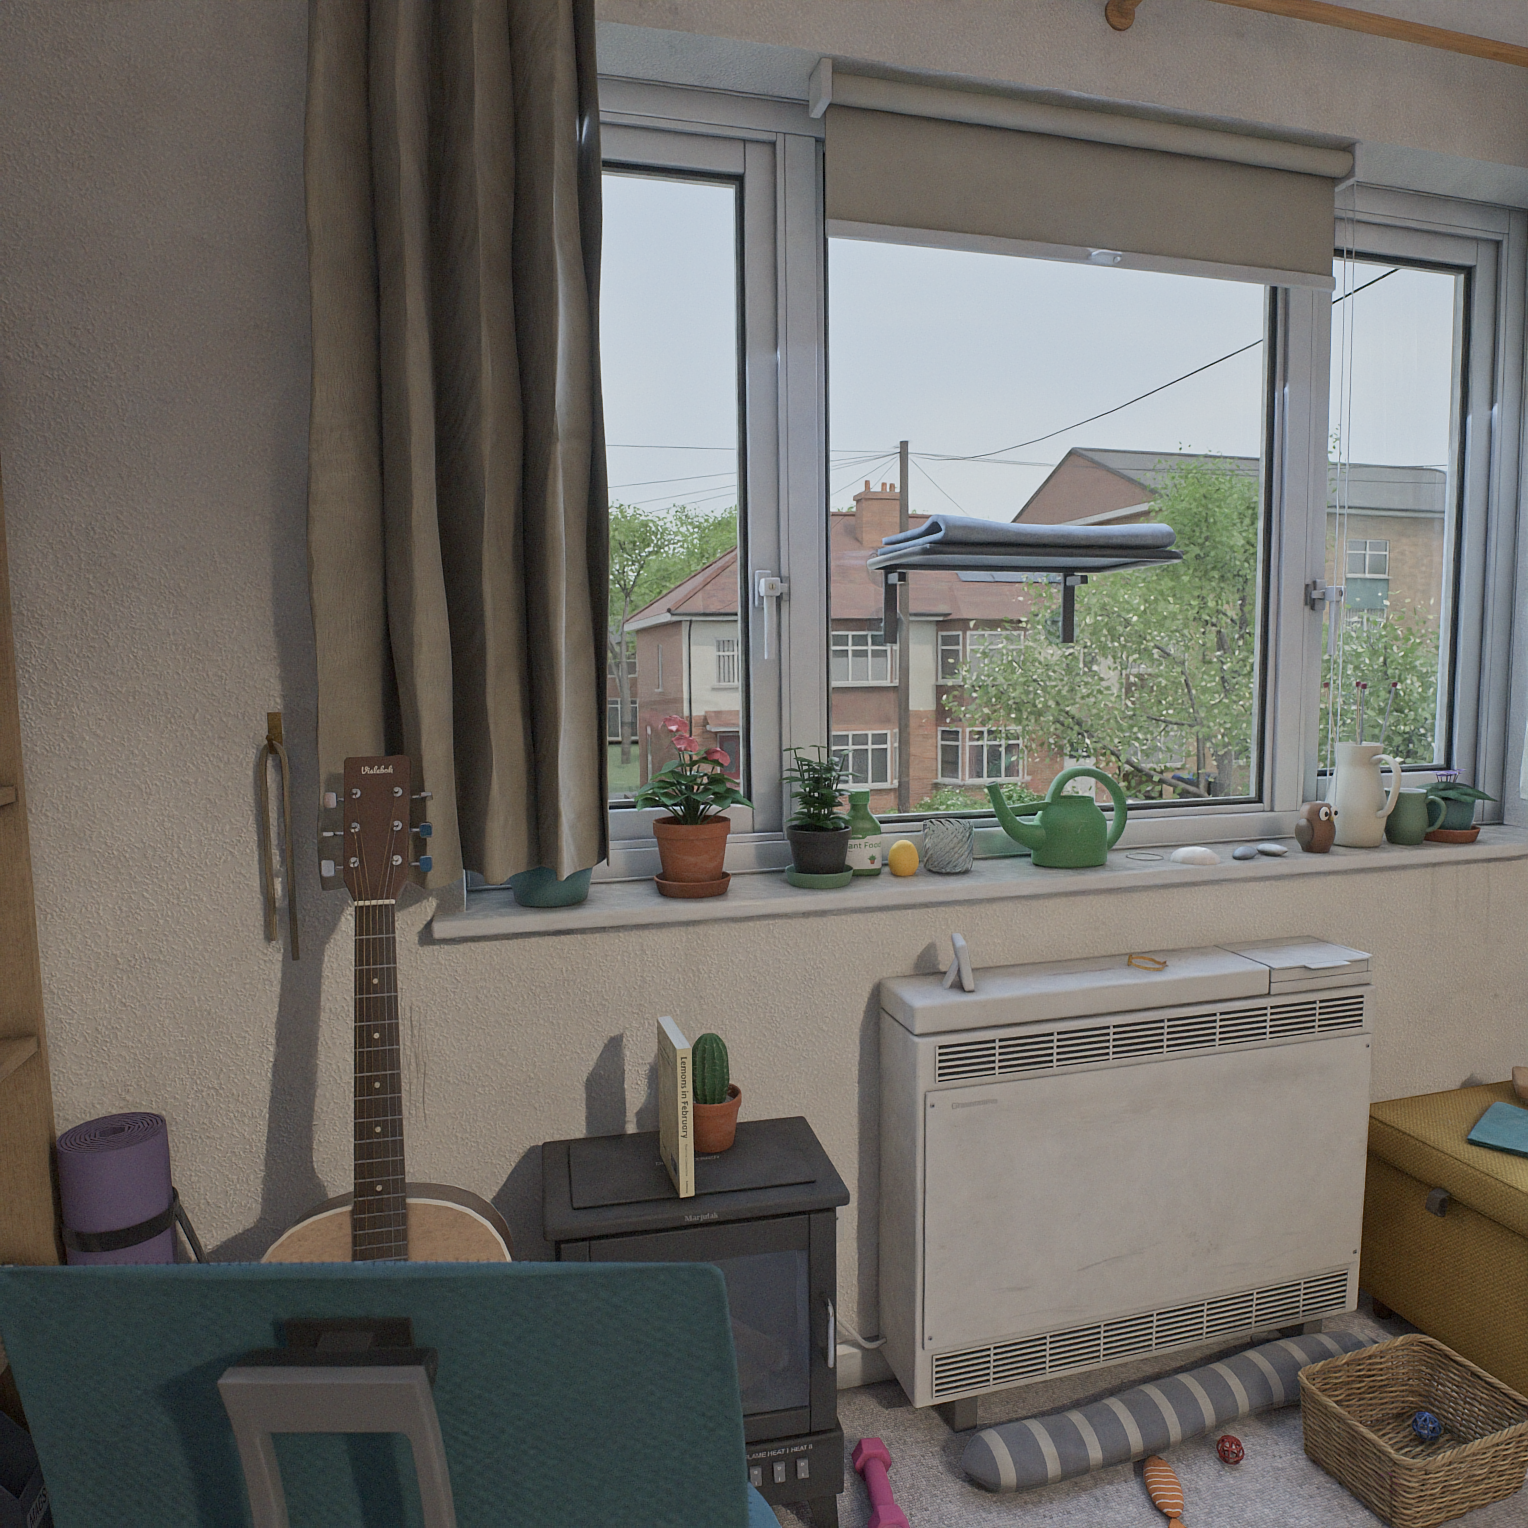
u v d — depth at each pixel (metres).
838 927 1.675
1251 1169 1.719
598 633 1.502
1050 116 1.655
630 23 1.464
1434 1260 1.738
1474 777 2.193
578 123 1.436
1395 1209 1.814
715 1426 0.543
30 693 1.348
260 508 1.400
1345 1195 1.778
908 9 1.566
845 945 1.681
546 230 1.312
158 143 1.327
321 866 1.244
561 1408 0.530
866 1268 1.745
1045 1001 1.606
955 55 1.592
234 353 1.373
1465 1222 1.679
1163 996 1.662
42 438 1.324
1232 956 1.773
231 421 1.380
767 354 1.717
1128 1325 1.690
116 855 1.392
